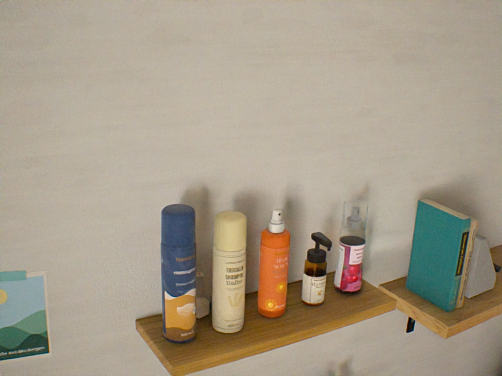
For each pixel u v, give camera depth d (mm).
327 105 1024
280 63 953
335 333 1194
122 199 876
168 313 867
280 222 932
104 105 823
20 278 821
